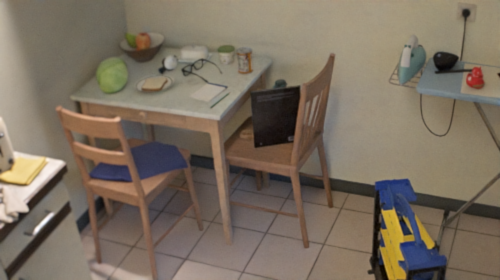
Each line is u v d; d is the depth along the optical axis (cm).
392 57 304.5
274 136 303.3
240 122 347.8
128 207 339.4
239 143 306.9
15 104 255.3
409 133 325.8
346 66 313.3
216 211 339.0
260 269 304.7
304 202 347.5
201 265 305.3
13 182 199.9
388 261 284.7
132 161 257.9
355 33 302.1
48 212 205.9
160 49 326.5
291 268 306.1
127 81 296.5
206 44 325.1
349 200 349.9
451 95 266.6
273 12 305.9
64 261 221.9
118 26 322.1
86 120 246.3
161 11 320.0
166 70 305.8
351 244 321.2
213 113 271.8
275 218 335.9
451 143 322.9
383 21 295.1
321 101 299.1
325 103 307.3
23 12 247.1
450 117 314.9
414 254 251.1
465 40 290.4
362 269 307.0
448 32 290.3
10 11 238.7
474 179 331.4
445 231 331.2
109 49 318.7
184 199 346.6
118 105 280.8
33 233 196.2
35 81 265.8
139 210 337.6
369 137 333.0
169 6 317.2
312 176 336.2
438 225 335.0
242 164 302.6
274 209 341.9
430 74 279.2
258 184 351.7
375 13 293.8
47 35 267.0
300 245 319.5
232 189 355.1
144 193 271.6
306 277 301.5
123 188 275.6
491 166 324.5
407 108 318.1
